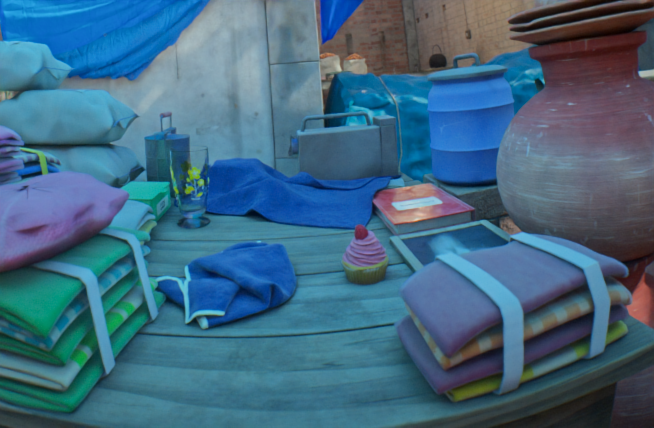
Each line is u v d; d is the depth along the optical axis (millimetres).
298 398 255
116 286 372
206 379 285
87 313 308
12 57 980
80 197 380
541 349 220
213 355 324
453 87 873
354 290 443
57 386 233
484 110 815
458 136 834
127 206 656
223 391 268
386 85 2578
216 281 461
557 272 261
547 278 257
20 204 320
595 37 444
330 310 401
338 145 1014
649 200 325
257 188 852
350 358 304
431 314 266
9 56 979
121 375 284
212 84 2323
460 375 221
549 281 252
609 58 441
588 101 433
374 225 672
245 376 289
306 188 915
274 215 765
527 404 201
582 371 205
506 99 827
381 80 2630
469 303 255
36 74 978
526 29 545
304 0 2388
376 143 1010
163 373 292
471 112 825
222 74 2333
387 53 7740
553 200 409
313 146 1016
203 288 432
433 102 916
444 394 231
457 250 492
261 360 314
